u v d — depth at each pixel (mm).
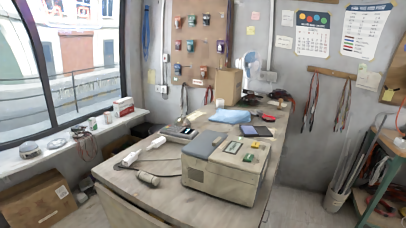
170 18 1896
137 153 651
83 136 1416
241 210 450
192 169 488
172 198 481
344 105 1423
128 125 2269
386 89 1198
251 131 879
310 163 1720
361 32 1177
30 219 1065
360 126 1397
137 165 610
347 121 1446
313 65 1454
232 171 435
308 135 1655
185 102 2080
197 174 486
